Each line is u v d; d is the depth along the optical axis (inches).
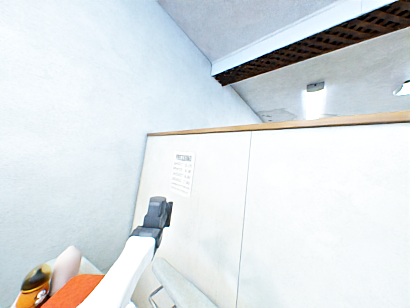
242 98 113.52
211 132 28.35
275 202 19.00
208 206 26.23
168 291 20.07
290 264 16.86
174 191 33.30
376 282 12.63
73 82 32.57
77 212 33.88
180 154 34.09
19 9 26.28
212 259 23.87
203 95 72.16
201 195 27.79
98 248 37.56
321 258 15.20
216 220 24.60
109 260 39.78
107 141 38.44
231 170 24.26
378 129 14.02
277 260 17.78
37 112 28.41
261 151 21.37
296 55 57.58
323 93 93.15
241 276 20.33
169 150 37.73
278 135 20.14
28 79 27.37
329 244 14.97
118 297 7.41
